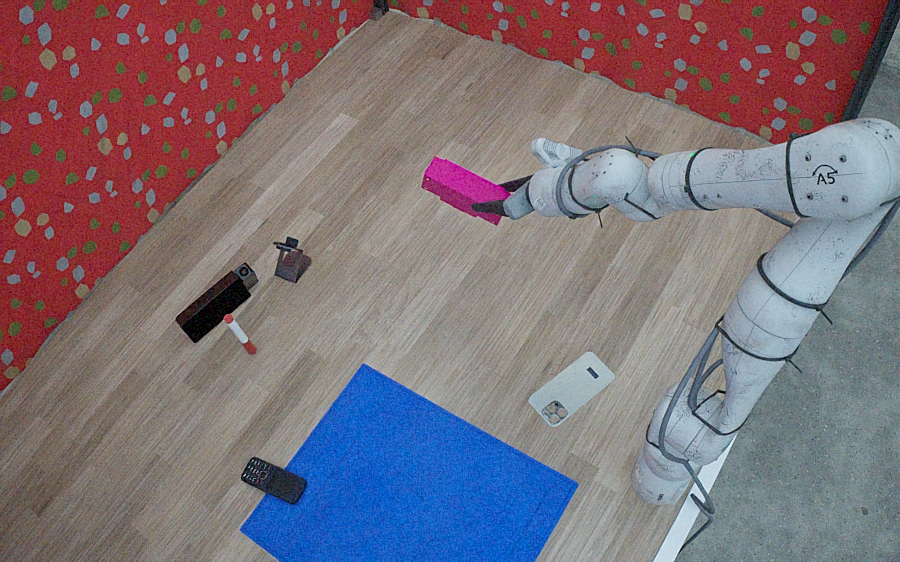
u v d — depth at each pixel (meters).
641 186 0.837
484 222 1.469
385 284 1.413
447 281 1.399
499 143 1.588
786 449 1.829
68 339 1.431
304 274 1.450
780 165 0.616
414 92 1.716
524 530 1.113
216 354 1.368
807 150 0.585
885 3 1.080
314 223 1.522
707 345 0.764
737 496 1.780
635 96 1.626
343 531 1.144
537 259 1.404
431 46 1.810
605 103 1.623
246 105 1.683
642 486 1.077
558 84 1.676
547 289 1.363
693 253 1.369
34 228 1.295
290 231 1.517
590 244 1.409
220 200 1.595
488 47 1.782
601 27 1.555
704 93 1.516
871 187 0.544
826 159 0.568
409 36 1.845
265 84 1.689
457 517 1.137
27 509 1.221
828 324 2.018
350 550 1.125
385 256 1.451
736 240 1.374
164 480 1.231
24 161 1.207
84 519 1.201
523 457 1.181
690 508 1.103
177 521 1.185
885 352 1.940
